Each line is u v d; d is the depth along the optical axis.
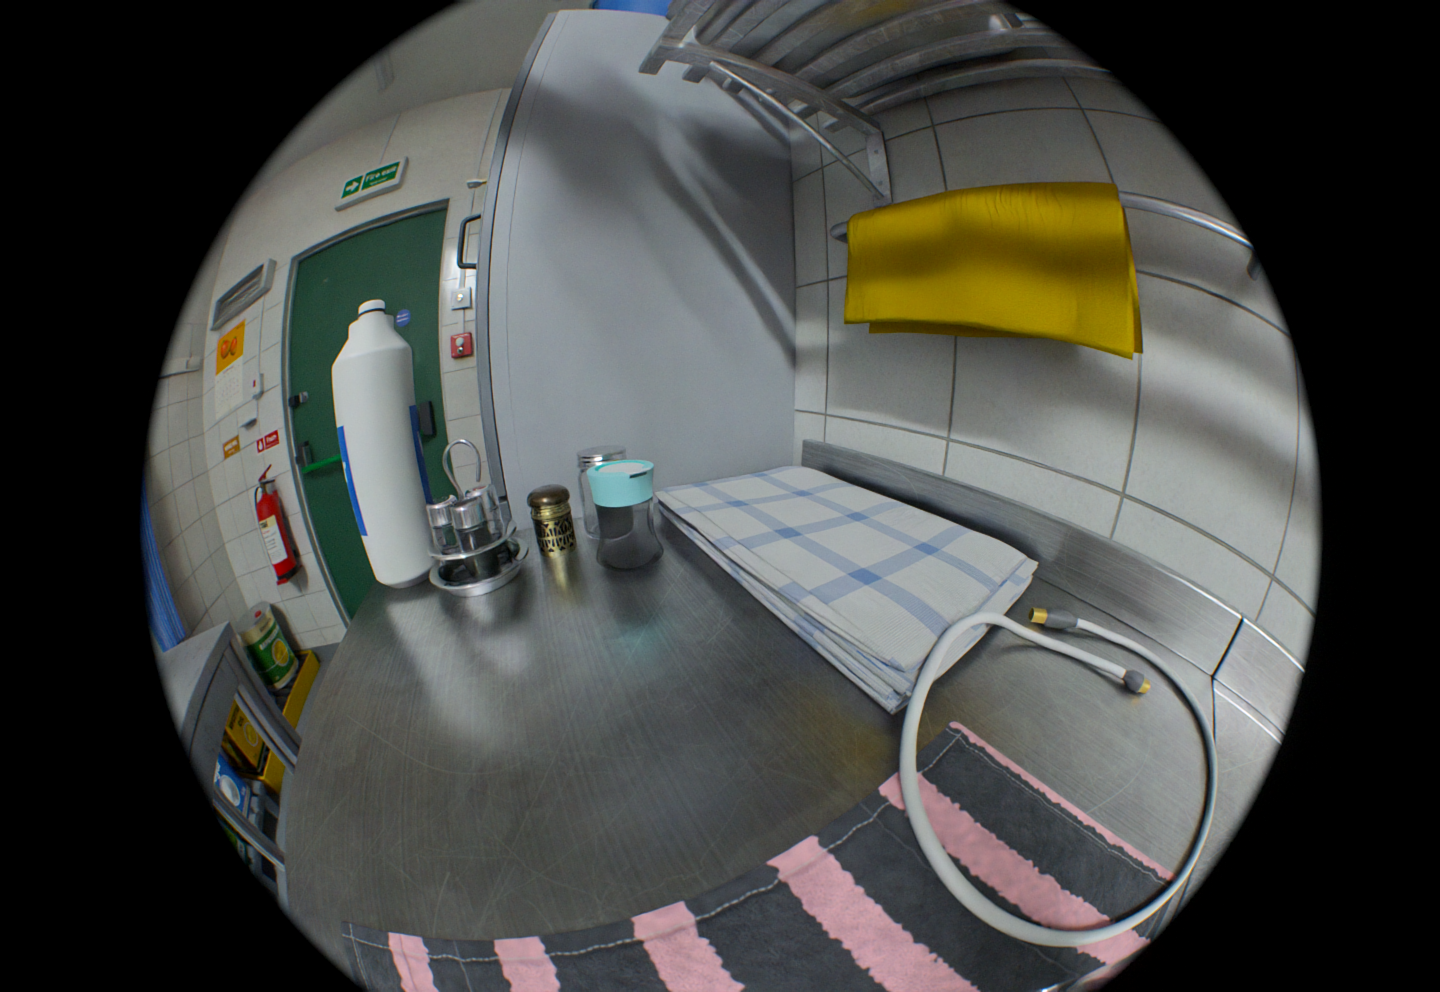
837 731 0.152
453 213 0.802
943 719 0.149
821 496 0.391
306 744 0.078
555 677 0.182
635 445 0.457
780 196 0.409
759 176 0.381
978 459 0.318
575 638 0.215
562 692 0.172
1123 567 0.181
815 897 0.078
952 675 0.176
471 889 0.062
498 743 0.134
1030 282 0.166
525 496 0.405
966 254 0.197
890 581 0.225
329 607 0.995
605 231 0.332
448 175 0.685
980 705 0.152
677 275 0.398
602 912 0.071
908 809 0.103
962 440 0.330
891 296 0.280
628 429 0.445
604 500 0.266
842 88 0.183
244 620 0.506
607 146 0.273
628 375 0.420
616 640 0.216
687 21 0.083
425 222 0.784
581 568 0.299
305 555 0.872
